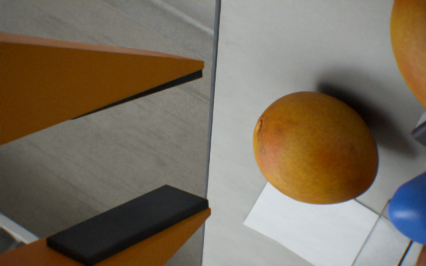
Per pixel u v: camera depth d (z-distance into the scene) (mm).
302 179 384
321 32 368
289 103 389
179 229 150
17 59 110
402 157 431
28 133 114
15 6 2542
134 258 140
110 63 126
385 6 322
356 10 336
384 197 493
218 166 636
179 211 152
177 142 2383
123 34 2517
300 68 410
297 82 426
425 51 234
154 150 2371
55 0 2556
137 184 2328
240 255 867
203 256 992
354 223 562
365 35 348
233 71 462
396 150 428
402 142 416
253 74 449
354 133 387
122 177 2335
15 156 2348
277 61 418
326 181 385
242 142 556
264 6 377
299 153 378
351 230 578
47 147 2362
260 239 758
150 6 2556
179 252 2255
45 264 138
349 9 338
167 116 2414
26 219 2276
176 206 154
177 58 140
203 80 2465
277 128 384
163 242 146
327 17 354
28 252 142
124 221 149
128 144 2375
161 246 146
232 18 406
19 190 2308
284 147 380
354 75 384
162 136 2389
